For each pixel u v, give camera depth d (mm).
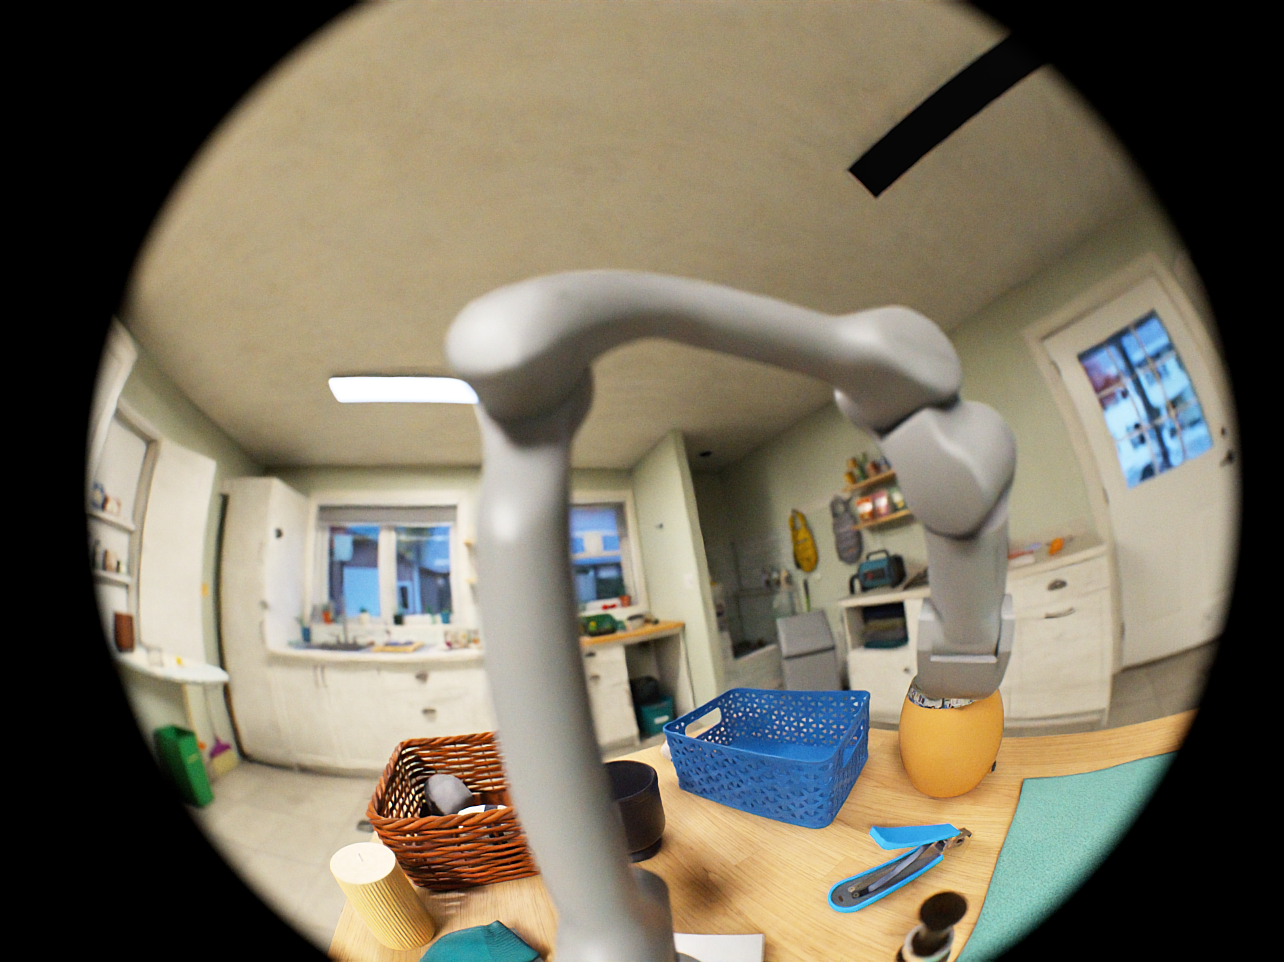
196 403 657
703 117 570
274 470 1640
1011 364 1227
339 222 530
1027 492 1205
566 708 103
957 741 193
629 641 2252
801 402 2498
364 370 1238
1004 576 146
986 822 113
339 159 336
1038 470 1138
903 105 399
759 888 159
